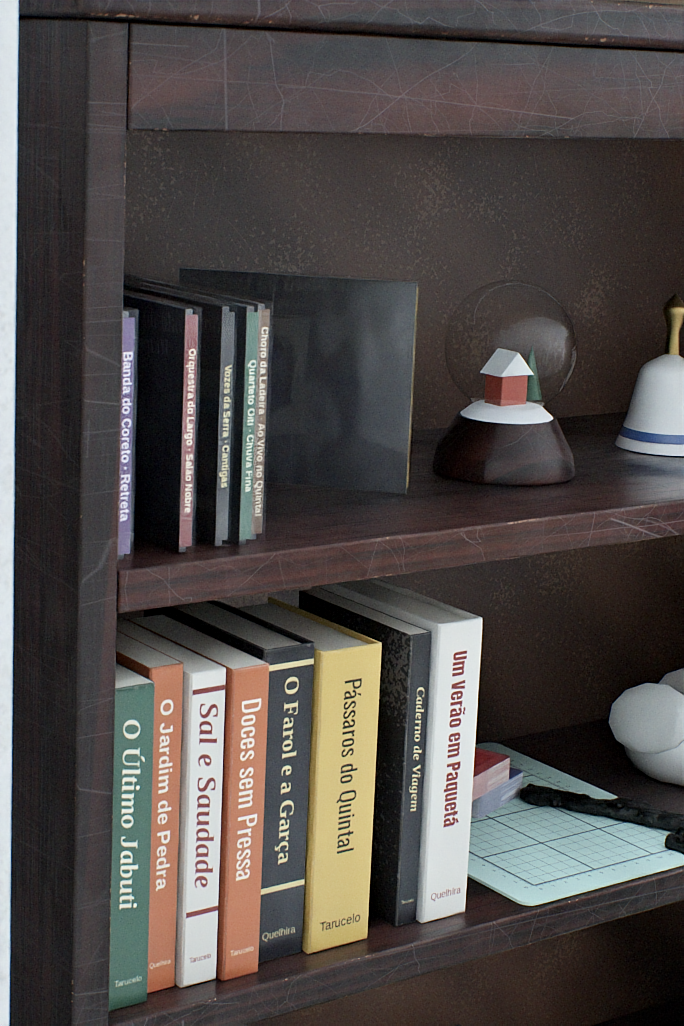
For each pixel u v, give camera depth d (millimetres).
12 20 715
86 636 986
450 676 1156
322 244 1329
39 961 1051
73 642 988
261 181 1292
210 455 1039
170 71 951
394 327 1172
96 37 925
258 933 1105
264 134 1286
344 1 984
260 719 1077
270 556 1042
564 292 1463
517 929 1204
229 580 1030
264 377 1045
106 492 976
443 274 1394
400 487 1191
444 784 1170
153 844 1062
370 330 1175
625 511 1187
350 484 1196
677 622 1603
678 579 1594
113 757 1010
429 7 1014
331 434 1192
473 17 1031
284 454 1200
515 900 1218
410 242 1372
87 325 952
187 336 1003
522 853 1289
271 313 1184
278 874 1116
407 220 1366
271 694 1088
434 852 1176
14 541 1029
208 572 1021
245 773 1078
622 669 1577
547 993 1601
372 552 1081
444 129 1053
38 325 987
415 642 1140
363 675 1118
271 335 1186
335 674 1106
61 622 996
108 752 1007
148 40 941
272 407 1195
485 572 1472
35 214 979
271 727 1092
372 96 1022
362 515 1134
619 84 1117
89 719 997
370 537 1083
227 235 1285
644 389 1359
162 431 1029
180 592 1013
